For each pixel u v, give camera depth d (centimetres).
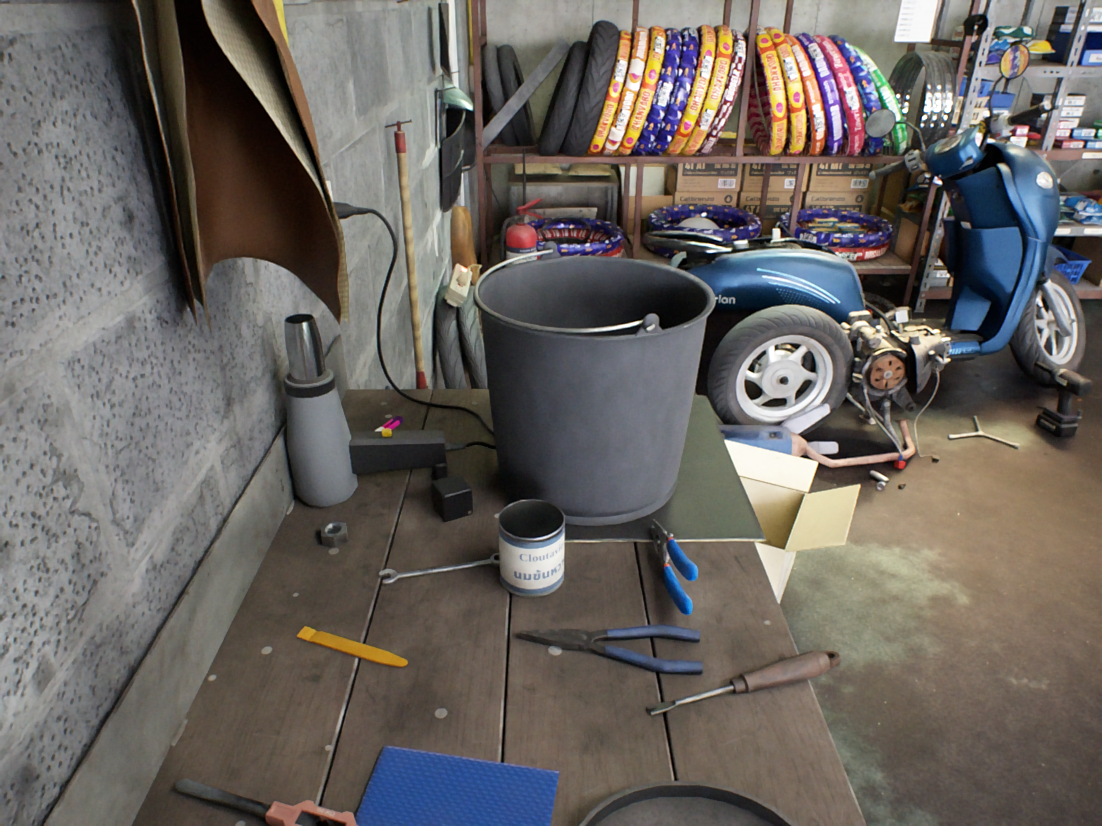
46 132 52.7
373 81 155.5
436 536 95.1
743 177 413.1
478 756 67.5
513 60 370.0
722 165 407.8
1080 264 381.6
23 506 50.4
